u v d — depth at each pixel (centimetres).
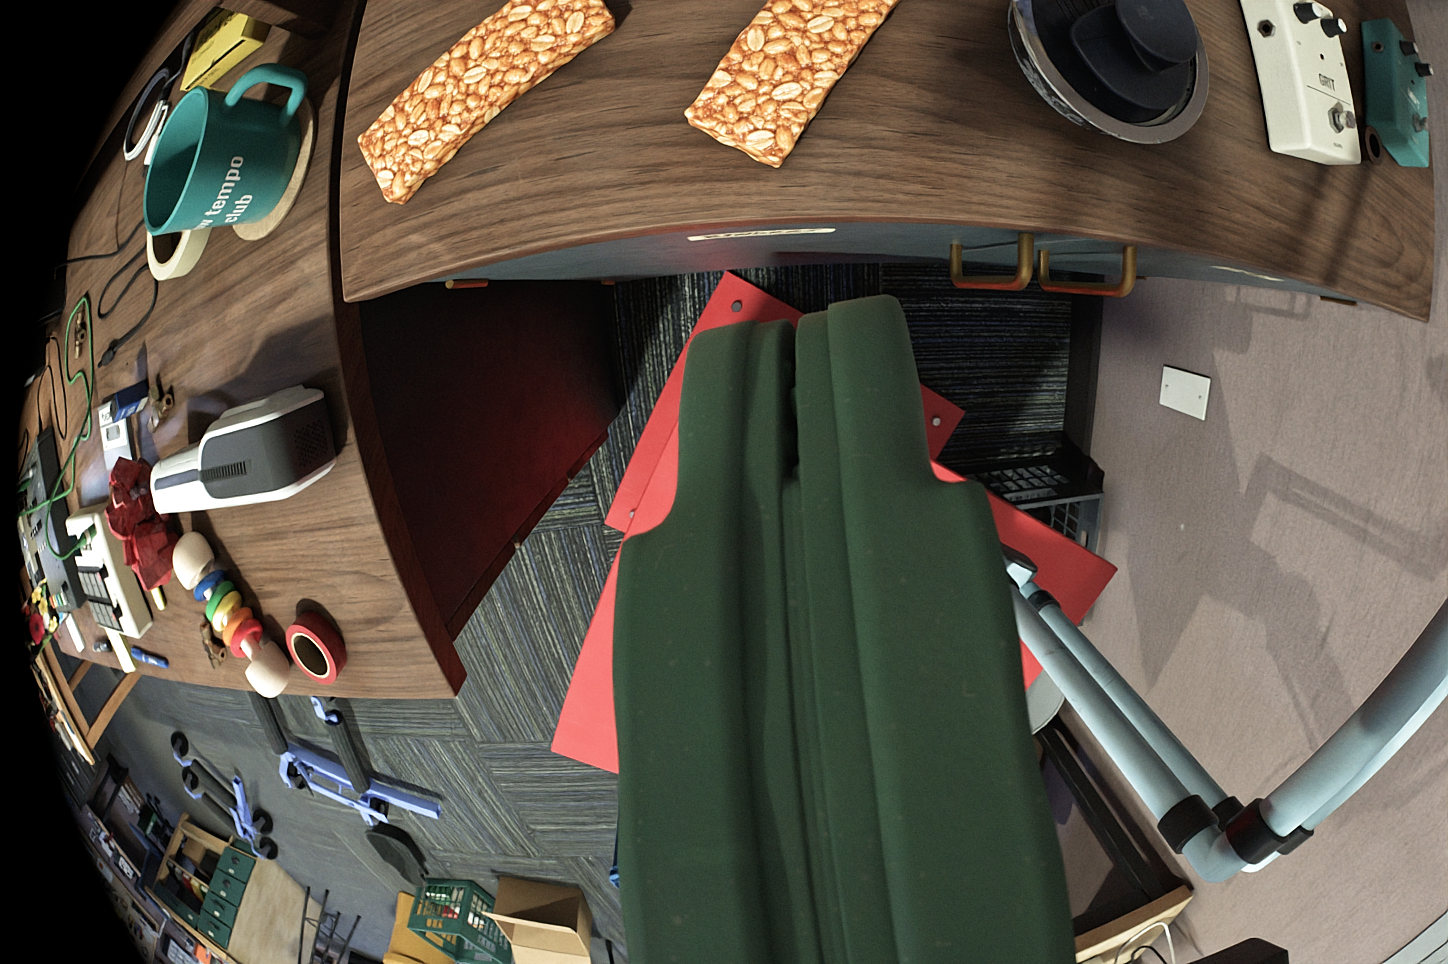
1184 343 78.9
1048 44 17.0
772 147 16.8
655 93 15.7
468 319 37.0
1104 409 104.4
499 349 43.8
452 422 34.9
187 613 17.6
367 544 23.6
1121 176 21.7
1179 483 85.3
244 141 7.4
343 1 8.7
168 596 15.9
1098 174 21.4
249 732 83.6
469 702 106.4
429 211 14.5
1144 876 86.3
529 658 106.8
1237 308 66.2
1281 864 59.1
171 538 14.6
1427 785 37.1
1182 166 22.1
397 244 14.5
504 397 45.2
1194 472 81.3
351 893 123.2
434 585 30.5
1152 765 19.9
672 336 90.4
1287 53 17.2
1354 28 19.3
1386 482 46.4
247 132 7.3
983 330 105.3
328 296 17.6
